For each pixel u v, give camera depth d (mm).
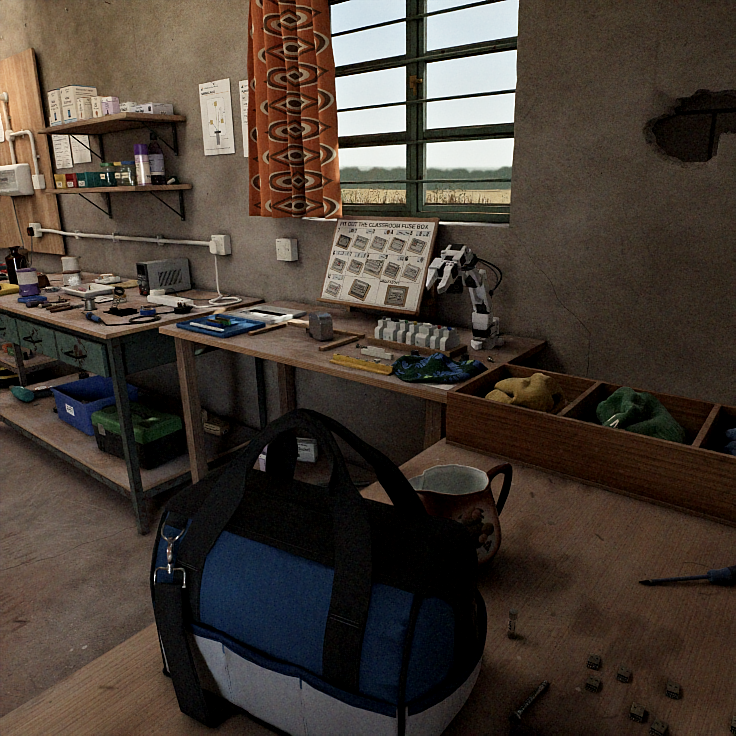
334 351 1737
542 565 852
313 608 539
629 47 1464
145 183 2580
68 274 3022
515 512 990
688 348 1561
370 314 2206
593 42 1513
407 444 2282
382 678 505
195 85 2532
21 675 1654
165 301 2501
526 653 692
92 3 2868
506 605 773
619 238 1601
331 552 551
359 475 2377
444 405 1440
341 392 2438
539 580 819
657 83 1446
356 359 1588
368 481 2320
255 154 2291
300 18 1945
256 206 2348
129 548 2258
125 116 2403
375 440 2386
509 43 1771
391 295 1972
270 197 2193
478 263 1893
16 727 600
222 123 2477
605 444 1031
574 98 1580
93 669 678
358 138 2233
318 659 536
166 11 2530
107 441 2581
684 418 1163
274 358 1724
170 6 2505
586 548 888
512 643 708
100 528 2394
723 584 796
